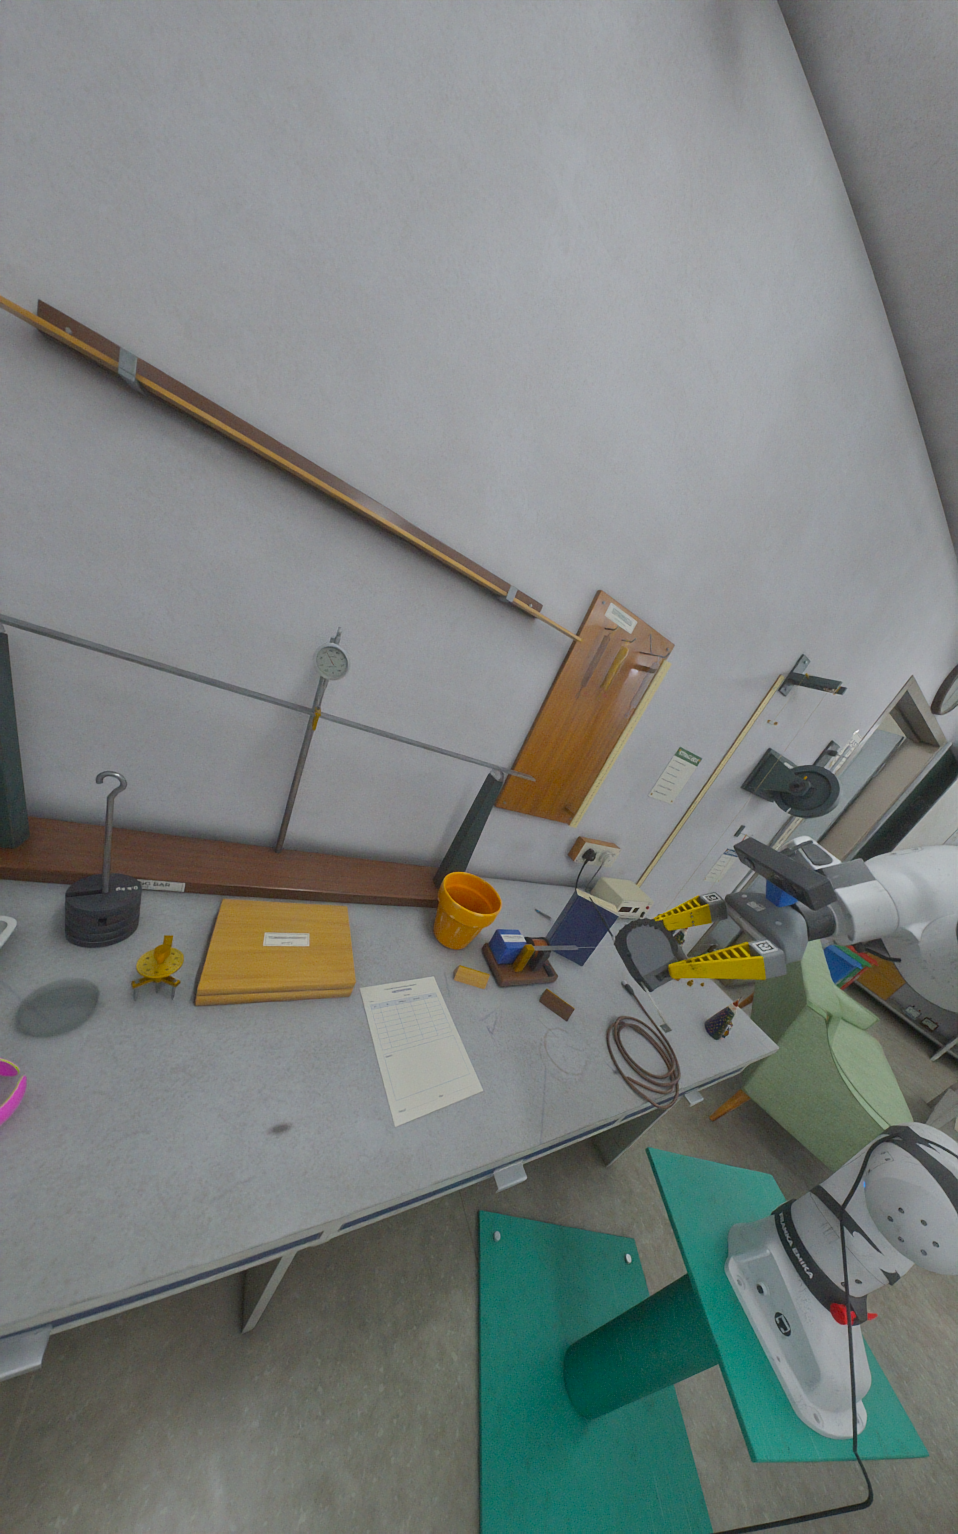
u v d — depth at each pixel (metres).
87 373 0.436
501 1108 0.538
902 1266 0.472
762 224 0.605
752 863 0.450
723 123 0.526
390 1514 0.582
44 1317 0.260
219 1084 0.428
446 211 0.477
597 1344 0.760
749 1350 0.501
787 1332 0.507
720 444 0.765
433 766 0.886
